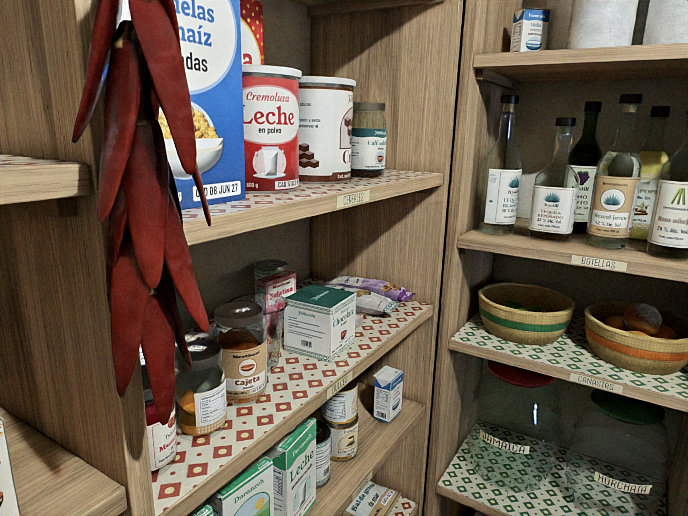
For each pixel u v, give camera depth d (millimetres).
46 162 367
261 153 641
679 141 1116
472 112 1031
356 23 1066
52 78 378
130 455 446
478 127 1082
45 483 455
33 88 395
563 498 1213
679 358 967
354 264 1203
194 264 945
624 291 1242
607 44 883
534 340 1108
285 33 1062
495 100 1160
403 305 1100
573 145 1234
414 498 1257
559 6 1043
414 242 1102
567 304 1178
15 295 493
